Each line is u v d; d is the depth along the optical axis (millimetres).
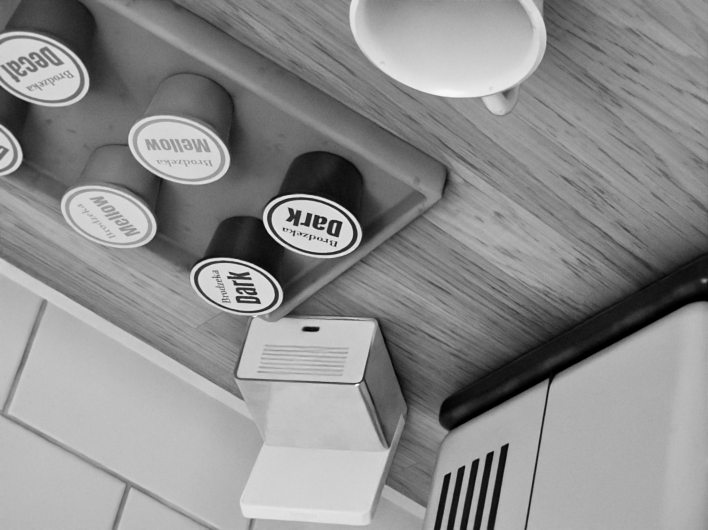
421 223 844
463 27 636
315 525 1004
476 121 780
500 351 913
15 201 893
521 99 763
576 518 788
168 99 772
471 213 830
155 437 958
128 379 961
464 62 628
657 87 742
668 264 832
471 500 868
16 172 849
